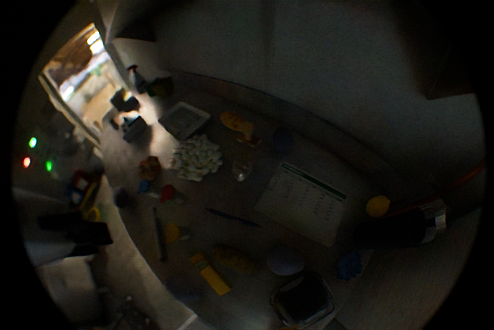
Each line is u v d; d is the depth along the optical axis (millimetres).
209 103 488
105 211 1139
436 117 70
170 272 226
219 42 297
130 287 710
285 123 409
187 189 328
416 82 77
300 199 298
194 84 542
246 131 324
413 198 208
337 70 195
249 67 329
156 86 473
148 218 290
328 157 350
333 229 257
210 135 406
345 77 194
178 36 333
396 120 164
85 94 3964
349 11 78
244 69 345
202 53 368
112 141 455
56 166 625
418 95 88
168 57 484
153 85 488
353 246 231
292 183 318
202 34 291
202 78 472
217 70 408
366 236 192
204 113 429
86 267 457
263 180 330
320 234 256
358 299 185
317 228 263
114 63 943
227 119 372
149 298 692
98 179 1389
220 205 306
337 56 171
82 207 1105
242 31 235
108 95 3443
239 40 264
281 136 319
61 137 635
